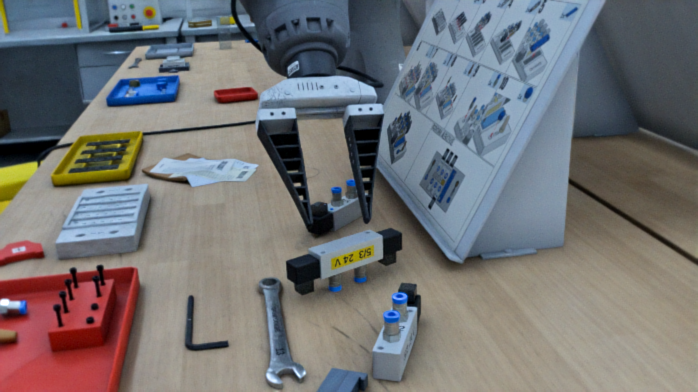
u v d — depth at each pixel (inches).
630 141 43.61
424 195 32.38
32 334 23.50
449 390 19.86
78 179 39.34
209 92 64.65
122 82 69.32
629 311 23.66
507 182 27.50
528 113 26.35
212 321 24.14
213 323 24.01
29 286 26.11
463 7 36.71
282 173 27.29
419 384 20.20
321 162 41.81
